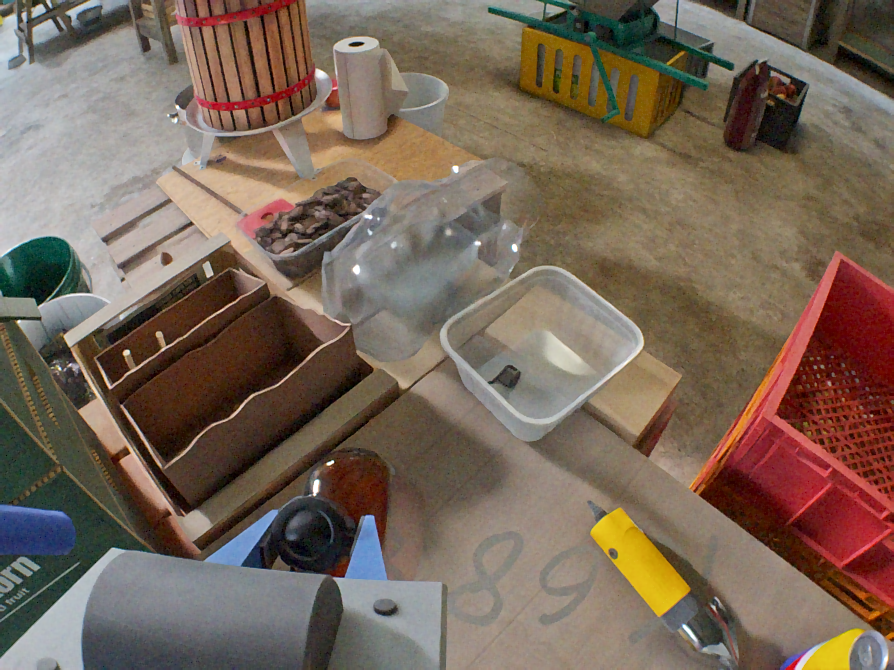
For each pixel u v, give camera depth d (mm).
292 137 1382
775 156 2032
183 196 1430
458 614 496
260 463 599
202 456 552
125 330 804
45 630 109
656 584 462
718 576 494
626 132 2106
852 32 2911
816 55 2998
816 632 431
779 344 1391
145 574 112
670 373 668
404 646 122
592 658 456
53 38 3724
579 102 2185
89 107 2566
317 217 866
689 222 1735
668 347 1405
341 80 1436
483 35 2797
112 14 3876
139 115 2410
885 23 2701
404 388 721
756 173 1939
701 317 1467
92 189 2014
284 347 822
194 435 756
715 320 1458
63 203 1971
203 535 547
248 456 611
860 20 2862
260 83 1238
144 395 664
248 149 1562
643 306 1501
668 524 540
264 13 1118
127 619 101
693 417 1264
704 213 1767
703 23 3149
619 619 479
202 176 1487
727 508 698
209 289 831
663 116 2150
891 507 460
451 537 549
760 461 598
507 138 2069
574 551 531
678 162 1970
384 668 114
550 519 556
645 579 470
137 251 1317
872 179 1966
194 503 581
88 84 2803
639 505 558
